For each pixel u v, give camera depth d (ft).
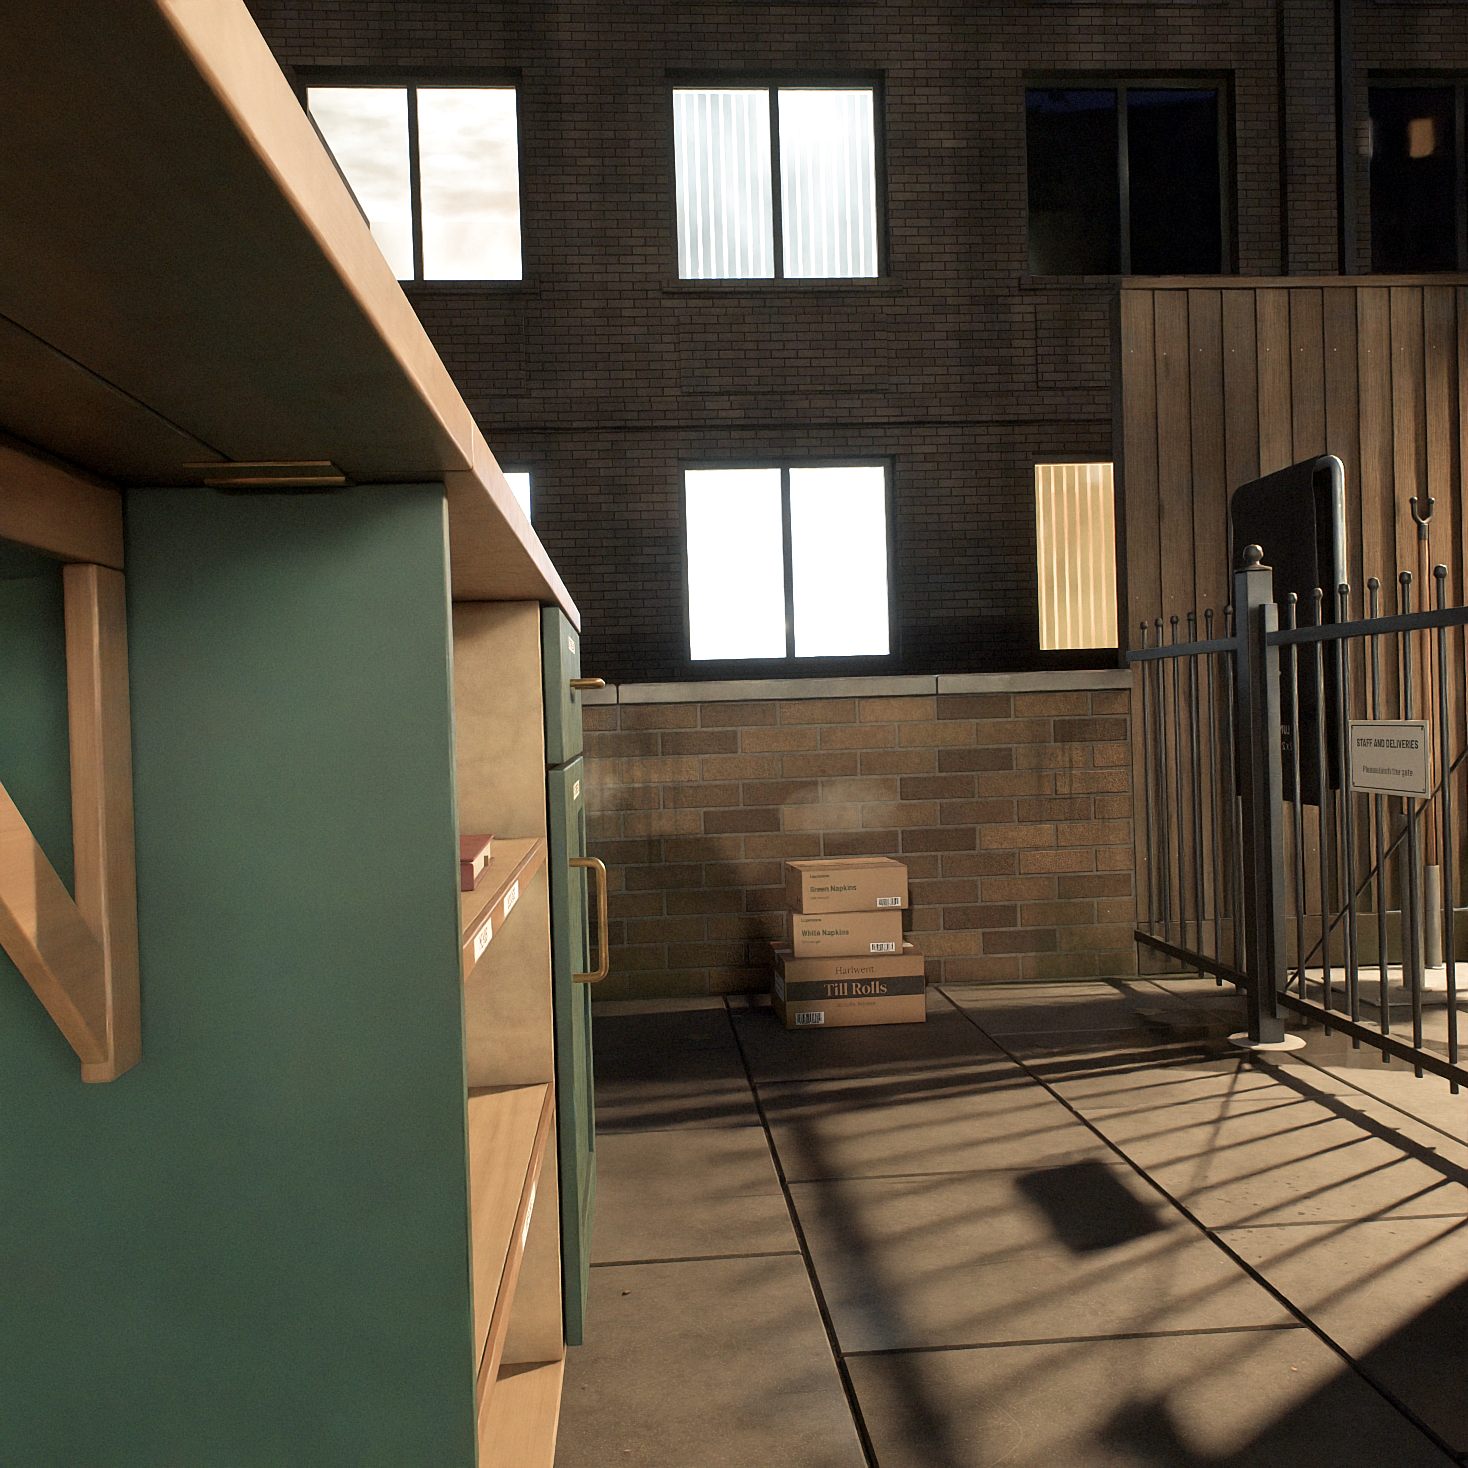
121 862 2.181
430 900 2.312
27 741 2.260
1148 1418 4.787
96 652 2.117
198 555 2.278
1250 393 12.513
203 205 1.063
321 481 2.202
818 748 12.232
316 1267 2.304
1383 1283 5.825
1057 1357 5.246
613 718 12.076
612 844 12.088
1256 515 11.524
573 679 5.316
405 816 2.308
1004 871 12.356
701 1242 6.491
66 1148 2.271
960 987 12.196
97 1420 2.279
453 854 2.315
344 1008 2.303
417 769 2.308
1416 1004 7.990
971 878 12.350
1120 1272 6.013
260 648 2.287
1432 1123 7.964
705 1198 7.077
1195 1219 6.611
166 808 2.278
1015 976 12.374
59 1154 2.270
